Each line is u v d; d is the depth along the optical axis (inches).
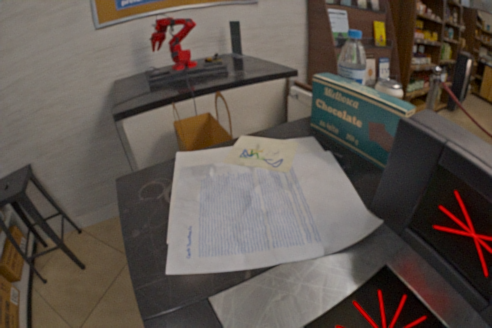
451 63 91.64
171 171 16.81
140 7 38.87
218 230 12.22
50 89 38.69
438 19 61.80
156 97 30.79
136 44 43.35
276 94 37.64
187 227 12.52
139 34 42.45
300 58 63.31
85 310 38.67
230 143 19.20
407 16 57.74
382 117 13.55
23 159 41.90
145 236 12.17
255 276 10.00
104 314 38.55
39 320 34.05
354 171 15.15
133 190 15.40
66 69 38.55
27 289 38.34
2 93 32.43
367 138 15.33
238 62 43.72
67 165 48.94
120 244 54.35
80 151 49.13
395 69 68.12
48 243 53.60
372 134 14.80
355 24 58.01
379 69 66.74
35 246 51.42
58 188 50.26
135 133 30.58
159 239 11.98
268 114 39.06
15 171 38.99
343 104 16.18
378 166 15.26
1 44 27.25
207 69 36.91
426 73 85.96
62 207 53.17
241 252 11.04
